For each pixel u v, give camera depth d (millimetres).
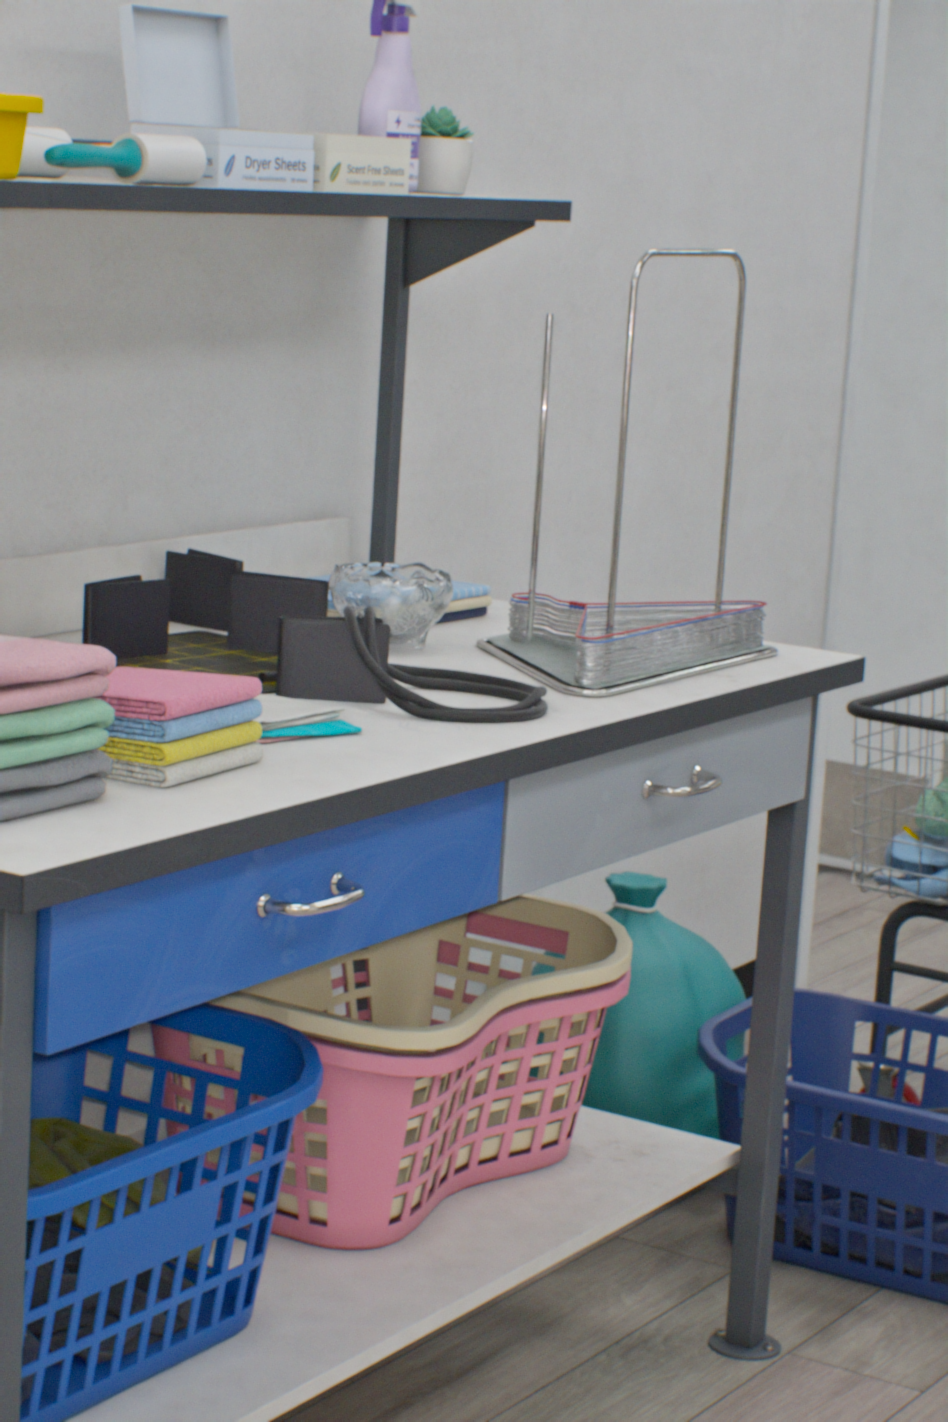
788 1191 3890
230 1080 3056
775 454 4818
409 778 2682
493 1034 3286
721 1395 3494
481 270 3983
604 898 4548
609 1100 4065
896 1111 3751
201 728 2592
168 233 3406
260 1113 2829
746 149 4574
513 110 3991
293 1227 3216
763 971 3543
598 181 4209
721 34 4451
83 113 3249
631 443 4405
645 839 3155
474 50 3888
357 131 3692
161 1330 2922
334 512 3775
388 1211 3201
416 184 3493
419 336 3880
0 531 3237
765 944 3537
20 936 2312
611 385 4328
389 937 2750
